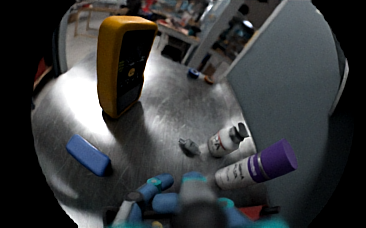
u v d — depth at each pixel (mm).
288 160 129
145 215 139
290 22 266
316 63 187
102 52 120
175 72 492
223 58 1729
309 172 156
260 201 229
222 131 291
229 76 614
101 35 103
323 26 119
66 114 157
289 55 285
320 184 112
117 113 219
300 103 236
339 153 93
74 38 1287
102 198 121
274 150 158
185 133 311
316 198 101
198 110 402
